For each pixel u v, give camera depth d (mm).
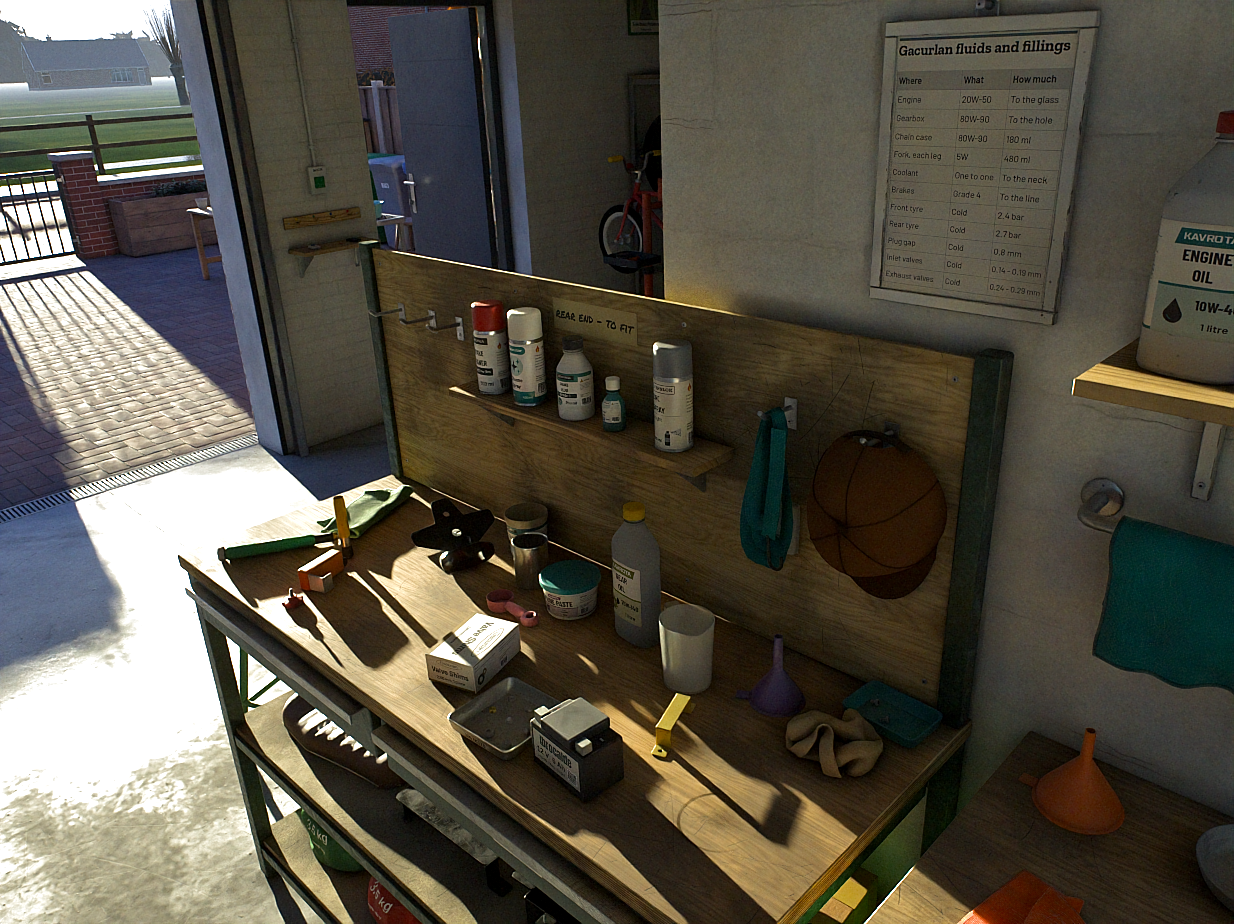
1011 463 1207
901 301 1230
